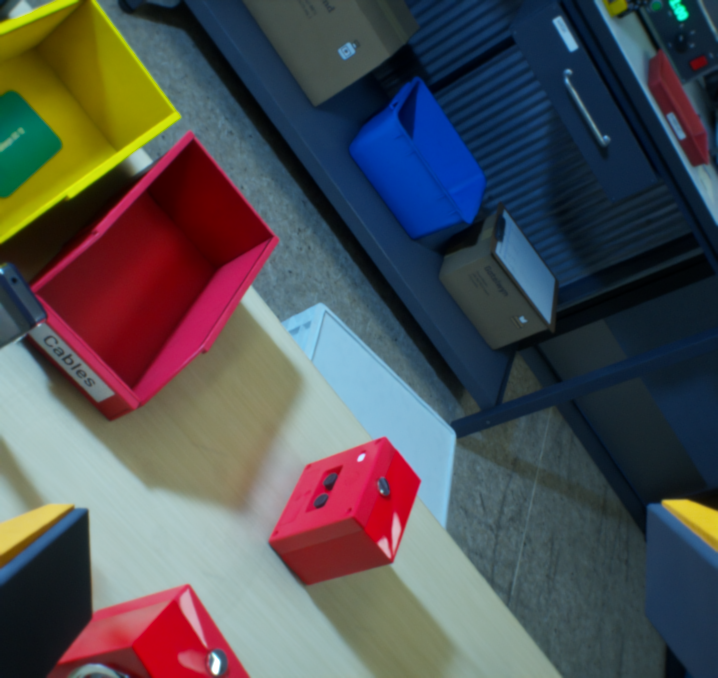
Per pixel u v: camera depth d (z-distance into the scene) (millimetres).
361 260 2413
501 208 2387
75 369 592
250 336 766
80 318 623
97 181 687
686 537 101
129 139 698
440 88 2543
